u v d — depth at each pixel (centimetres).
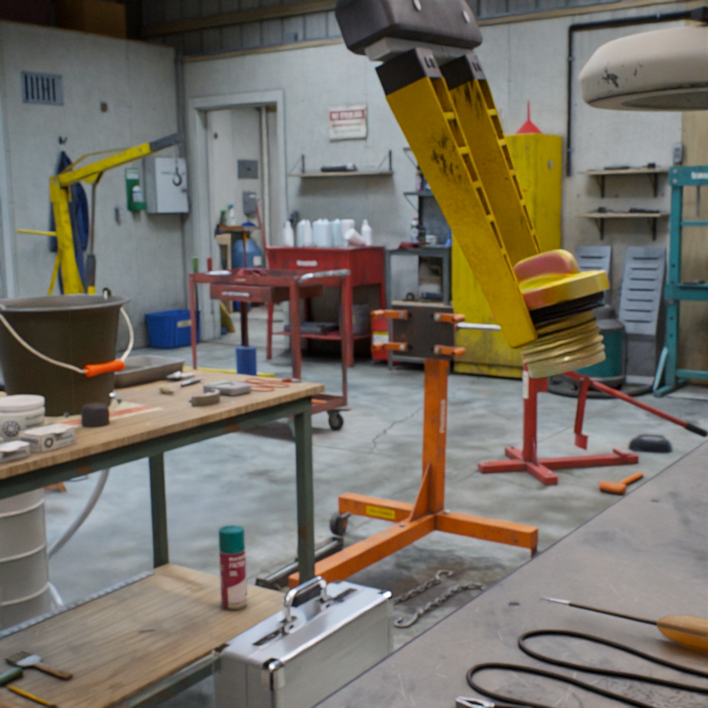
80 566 357.2
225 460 499.6
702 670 75.6
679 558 98.8
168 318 869.2
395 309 350.5
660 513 112.8
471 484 450.4
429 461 356.1
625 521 110.2
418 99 40.0
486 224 41.3
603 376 645.0
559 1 709.9
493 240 41.4
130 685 215.9
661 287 663.8
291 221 837.4
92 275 664.2
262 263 1275.0
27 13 799.6
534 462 466.2
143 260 882.1
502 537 342.1
